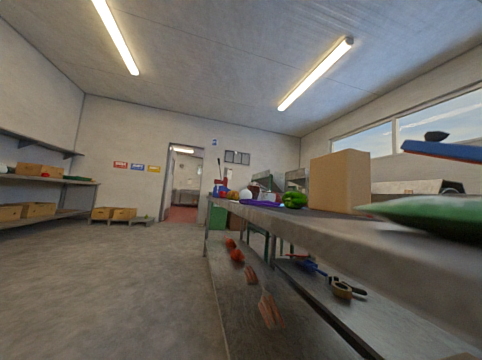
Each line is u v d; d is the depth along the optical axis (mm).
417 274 104
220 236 2850
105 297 1046
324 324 715
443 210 165
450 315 89
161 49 2156
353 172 570
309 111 3292
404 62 2019
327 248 173
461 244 165
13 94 2125
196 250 2050
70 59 2482
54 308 919
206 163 3904
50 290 1064
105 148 3388
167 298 1092
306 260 1382
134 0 1618
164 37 1982
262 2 1537
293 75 2391
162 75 2645
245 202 579
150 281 1273
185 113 3859
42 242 1850
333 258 165
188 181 8213
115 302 1010
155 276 1353
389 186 1925
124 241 2137
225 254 1450
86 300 1004
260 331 645
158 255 1787
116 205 3353
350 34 1750
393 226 290
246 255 1474
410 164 2186
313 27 1714
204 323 911
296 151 4587
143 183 3517
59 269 1324
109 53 2300
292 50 1997
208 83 2735
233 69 2383
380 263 124
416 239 170
